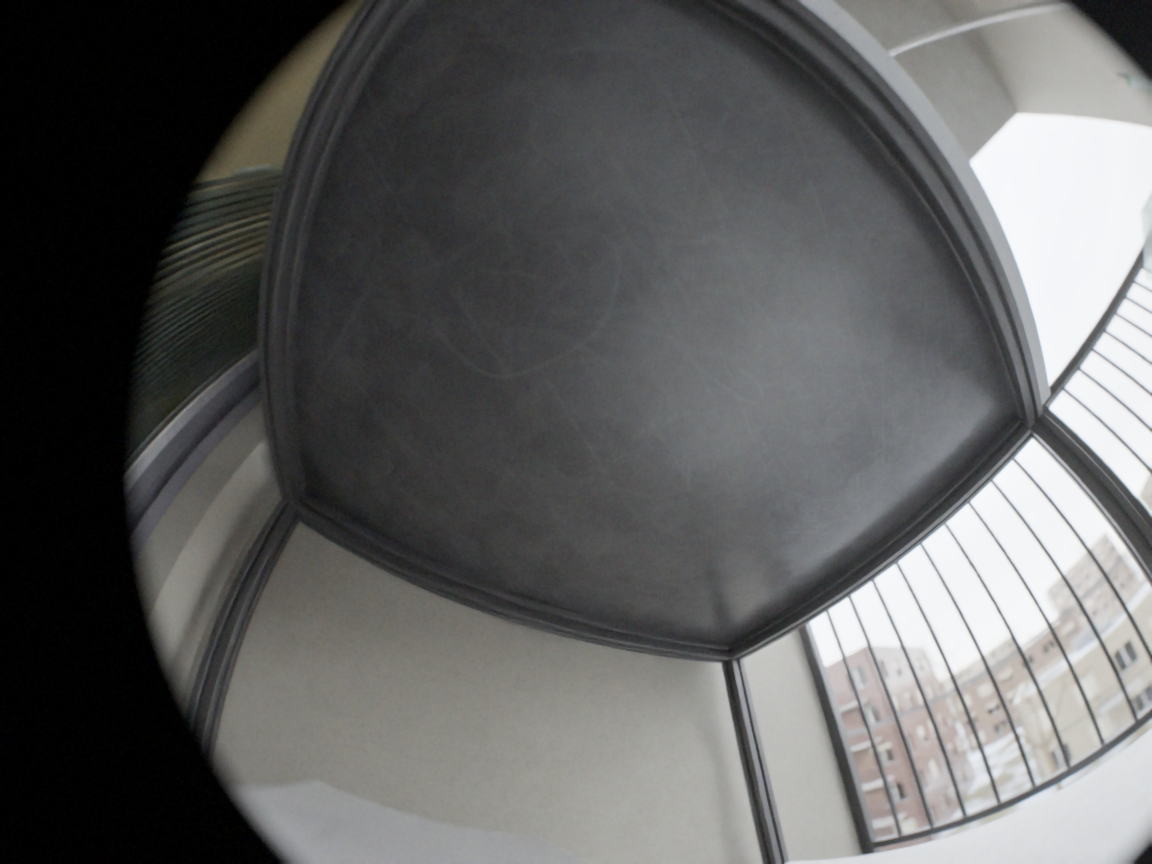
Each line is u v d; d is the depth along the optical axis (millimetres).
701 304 316
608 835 370
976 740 543
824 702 973
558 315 298
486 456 381
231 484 175
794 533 567
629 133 202
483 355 305
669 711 681
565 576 554
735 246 284
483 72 123
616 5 106
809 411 415
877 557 640
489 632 552
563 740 487
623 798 453
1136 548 223
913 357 384
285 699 156
